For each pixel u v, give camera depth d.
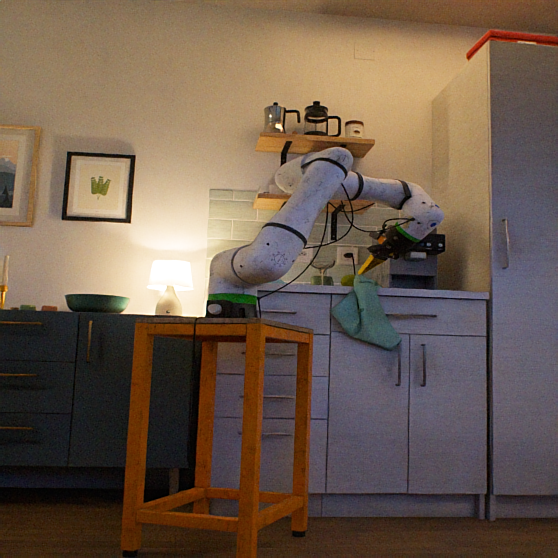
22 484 2.816
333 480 2.362
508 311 2.498
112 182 3.021
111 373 2.510
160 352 2.540
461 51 3.315
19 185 2.977
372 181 2.331
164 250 3.019
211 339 2.271
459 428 2.436
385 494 2.434
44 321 2.511
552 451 2.440
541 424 2.450
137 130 3.084
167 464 2.485
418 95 3.256
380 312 2.428
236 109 3.149
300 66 3.213
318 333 2.431
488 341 2.506
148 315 2.555
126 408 2.498
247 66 3.185
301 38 3.234
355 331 2.406
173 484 2.519
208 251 3.035
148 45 3.148
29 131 3.013
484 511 2.423
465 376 2.466
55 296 2.940
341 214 3.126
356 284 2.448
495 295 2.501
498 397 2.447
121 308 2.756
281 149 3.090
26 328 2.501
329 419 2.391
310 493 2.407
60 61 3.093
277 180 2.218
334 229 3.110
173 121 3.108
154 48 3.149
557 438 2.449
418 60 3.283
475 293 2.494
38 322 2.476
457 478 2.409
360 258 3.105
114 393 2.501
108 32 3.137
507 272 2.519
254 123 3.148
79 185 3.004
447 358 2.468
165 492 2.800
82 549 1.882
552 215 2.571
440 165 3.100
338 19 3.269
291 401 2.386
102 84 3.098
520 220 2.554
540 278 2.530
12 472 2.819
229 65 3.176
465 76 2.862
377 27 3.285
